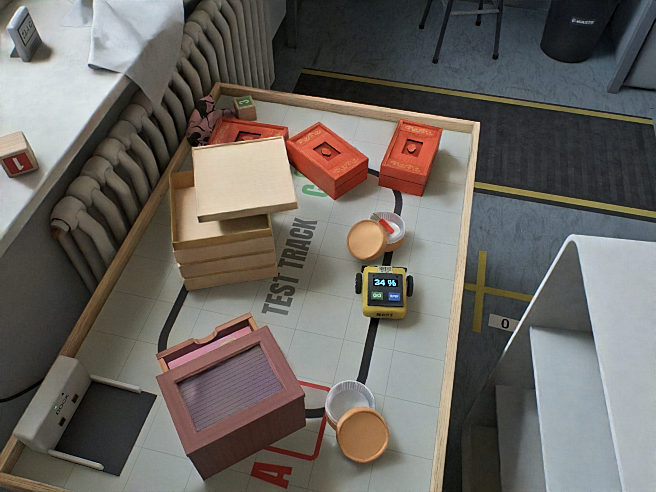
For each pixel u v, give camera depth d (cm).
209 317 114.0
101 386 104.5
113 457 96.6
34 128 102.4
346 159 133.1
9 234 88.7
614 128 227.6
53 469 95.8
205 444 83.9
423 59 256.8
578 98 240.0
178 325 112.9
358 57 257.5
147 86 119.1
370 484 94.5
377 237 120.0
